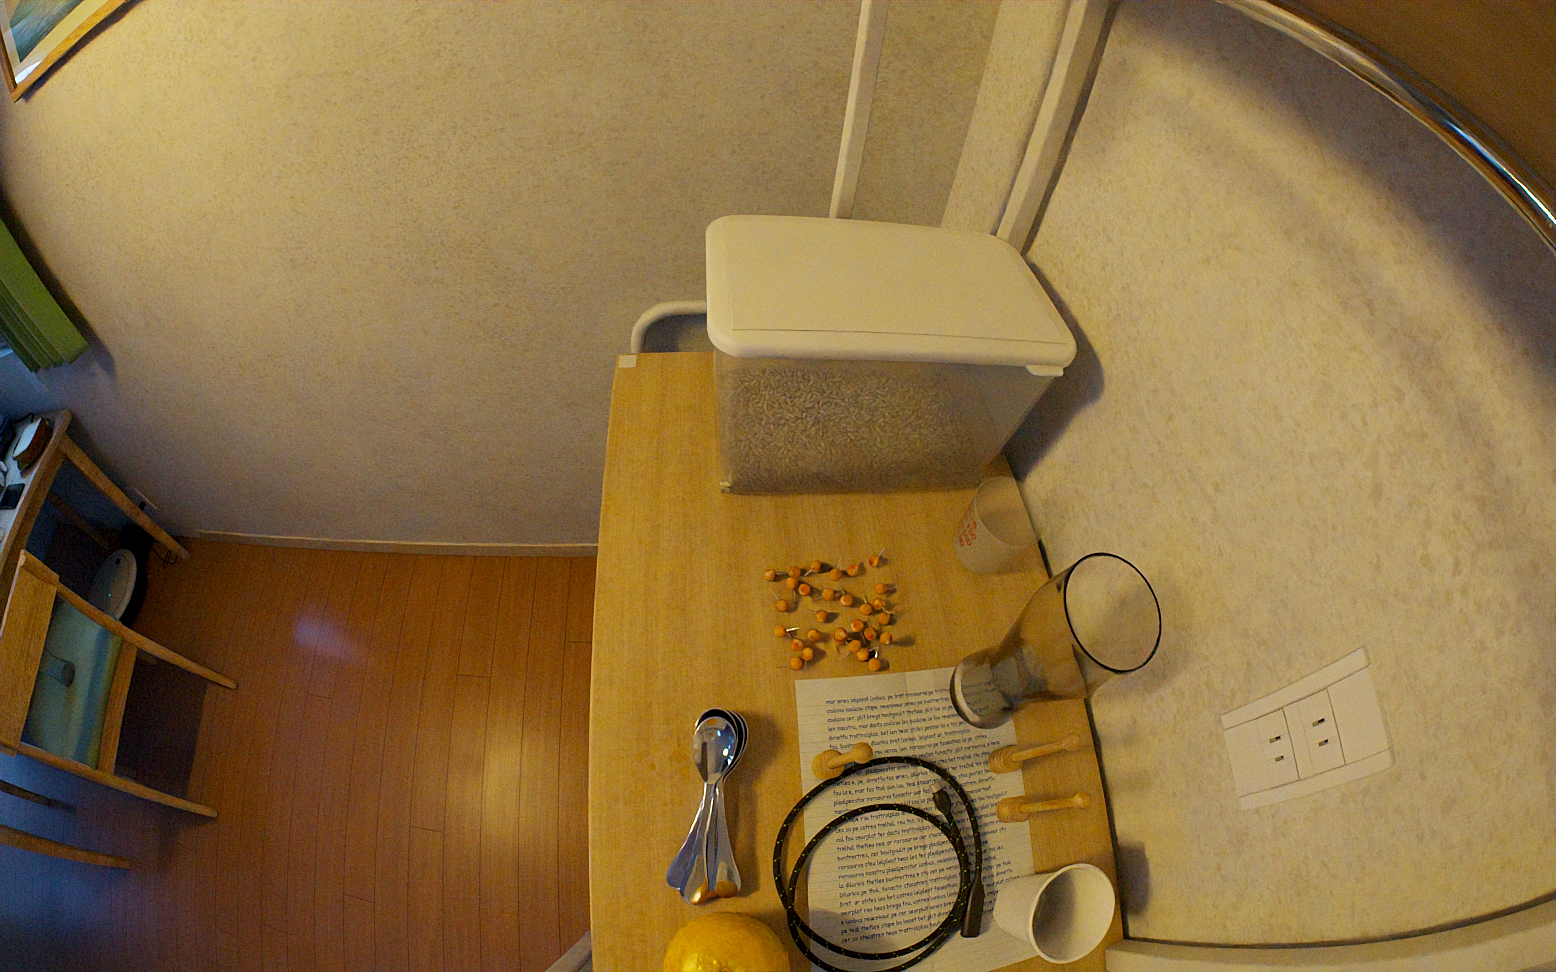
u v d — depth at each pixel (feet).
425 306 2.381
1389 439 0.451
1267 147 0.618
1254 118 0.627
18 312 1.349
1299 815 0.500
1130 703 1.096
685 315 2.588
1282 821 0.536
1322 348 0.588
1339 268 0.521
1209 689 0.838
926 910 0.942
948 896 0.959
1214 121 0.735
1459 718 0.226
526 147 1.832
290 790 2.977
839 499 1.625
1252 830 0.603
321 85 1.428
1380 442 0.470
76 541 3.823
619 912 0.937
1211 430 0.897
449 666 3.836
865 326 1.149
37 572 1.479
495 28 1.435
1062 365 1.165
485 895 2.810
